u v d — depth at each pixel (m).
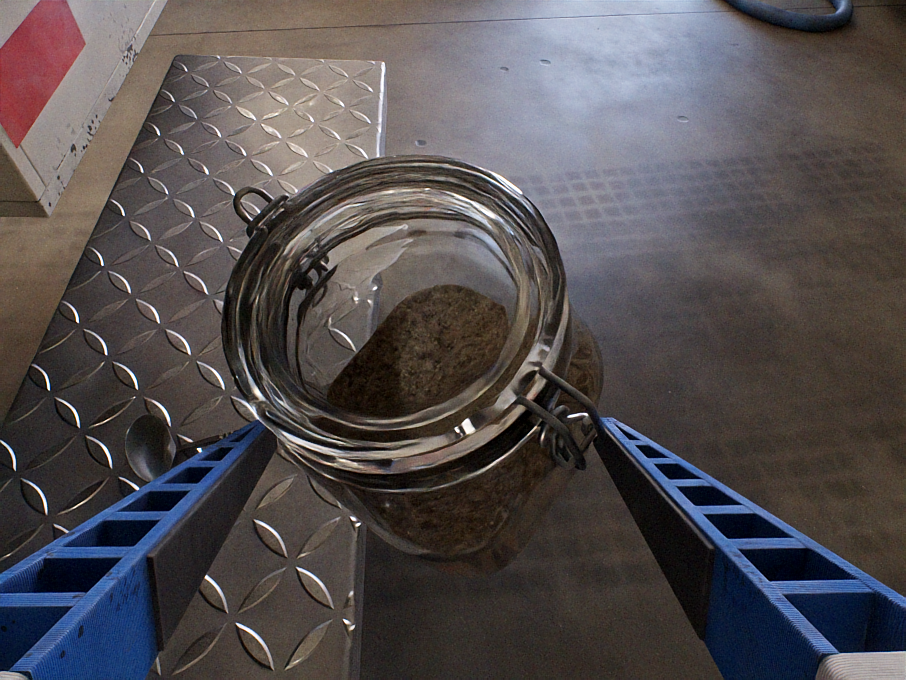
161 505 0.118
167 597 0.099
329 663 0.313
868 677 0.068
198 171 0.543
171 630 0.100
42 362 0.411
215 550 0.120
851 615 0.085
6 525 0.344
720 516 0.110
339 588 0.336
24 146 0.410
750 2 2.096
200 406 0.399
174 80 0.628
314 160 0.563
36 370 0.407
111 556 0.092
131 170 0.538
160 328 0.435
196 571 0.111
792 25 2.063
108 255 0.474
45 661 0.069
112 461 0.372
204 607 0.325
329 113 0.611
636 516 0.134
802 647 0.074
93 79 0.499
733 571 0.092
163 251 0.481
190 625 0.320
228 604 0.327
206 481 0.121
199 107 0.602
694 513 0.109
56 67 0.446
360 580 0.365
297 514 0.360
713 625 0.099
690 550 0.105
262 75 0.645
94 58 0.500
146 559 0.094
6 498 0.353
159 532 0.100
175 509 0.108
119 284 0.457
